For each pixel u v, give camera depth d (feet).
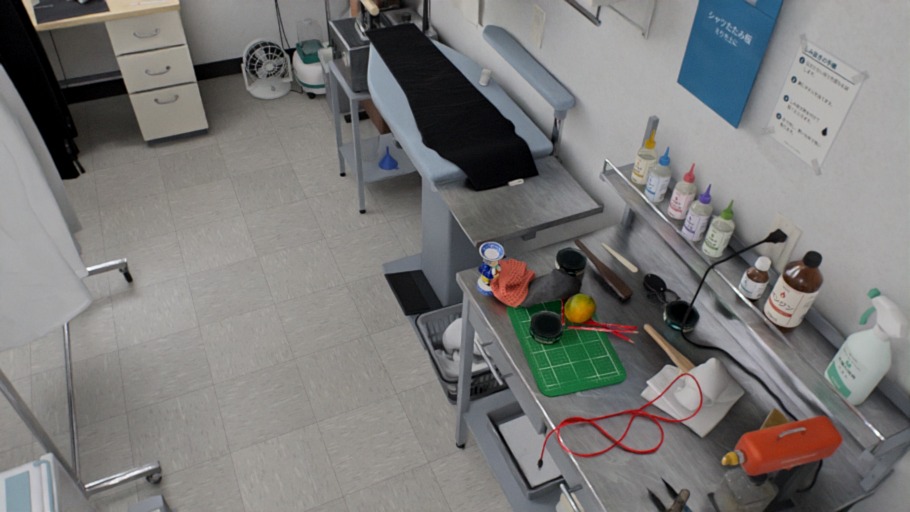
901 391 4.351
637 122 6.288
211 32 13.245
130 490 7.612
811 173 4.673
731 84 4.984
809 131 4.590
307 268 10.139
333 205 11.170
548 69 7.479
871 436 4.242
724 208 5.545
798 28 4.458
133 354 8.926
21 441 7.988
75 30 12.215
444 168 6.859
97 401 8.407
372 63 8.288
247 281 9.912
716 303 5.818
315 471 7.851
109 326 9.240
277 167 11.831
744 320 4.886
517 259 6.312
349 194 11.382
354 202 11.241
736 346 5.671
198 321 9.355
